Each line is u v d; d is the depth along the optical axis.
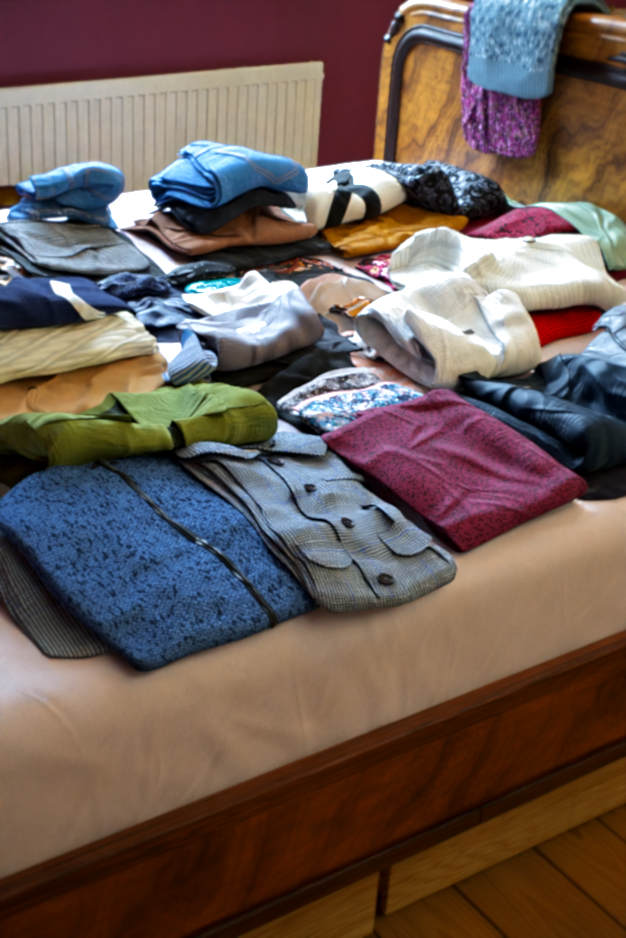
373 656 1.709
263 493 1.778
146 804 1.591
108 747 1.519
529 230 2.758
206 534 1.695
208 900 1.663
